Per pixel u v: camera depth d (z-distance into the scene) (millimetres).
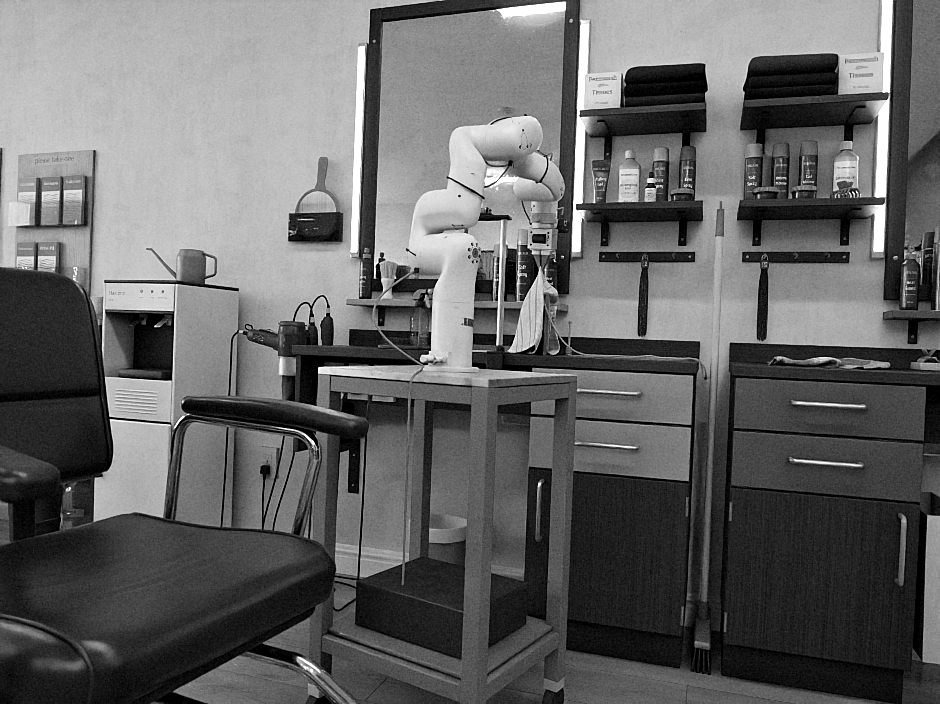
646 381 1938
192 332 2497
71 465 1270
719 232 2059
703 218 2269
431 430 1916
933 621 1740
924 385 1745
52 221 3082
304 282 2723
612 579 1966
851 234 2136
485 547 1379
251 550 1121
